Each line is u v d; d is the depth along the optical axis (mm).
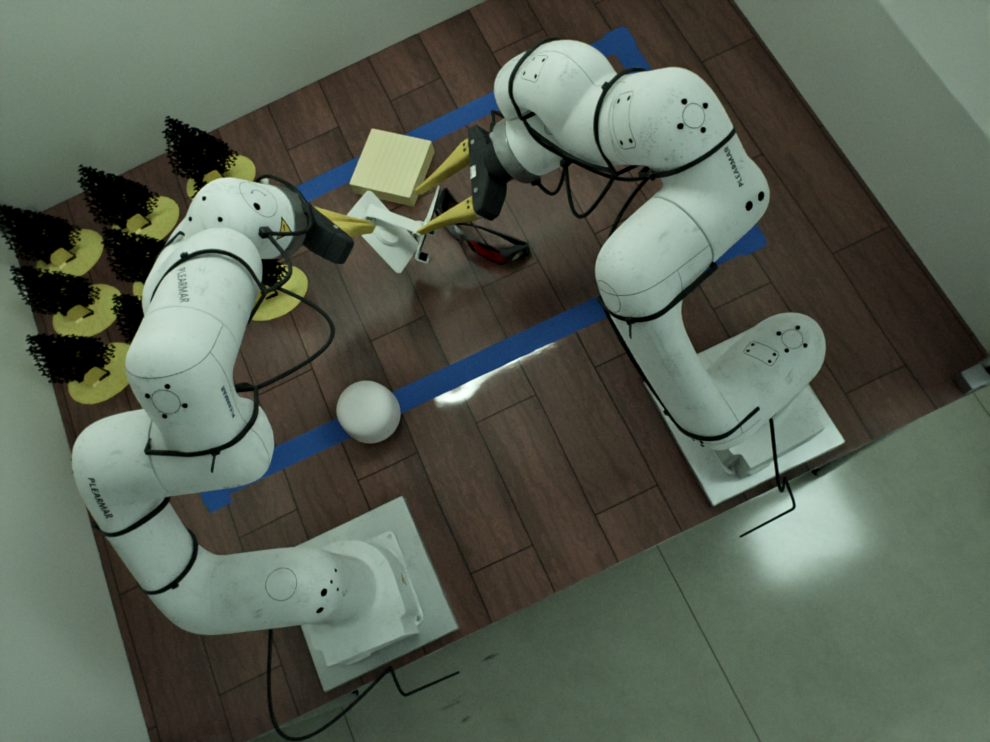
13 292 1213
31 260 1269
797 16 1092
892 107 987
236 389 685
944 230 1000
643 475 1043
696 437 766
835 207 1115
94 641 1012
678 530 1017
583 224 1159
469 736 1684
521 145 844
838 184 1124
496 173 894
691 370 698
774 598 1683
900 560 1672
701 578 1714
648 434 1057
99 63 1095
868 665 1623
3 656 851
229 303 649
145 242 1153
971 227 949
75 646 972
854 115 1071
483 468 1074
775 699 1628
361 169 1202
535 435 1077
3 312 1160
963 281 1010
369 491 1085
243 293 674
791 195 1129
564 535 1034
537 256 1154
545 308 1129
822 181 1129
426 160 1203
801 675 1634
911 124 967
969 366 1028
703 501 1023
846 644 1640
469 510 1060
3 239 1257
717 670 1658
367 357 1143
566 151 775
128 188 1173
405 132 1245
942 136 925
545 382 1097
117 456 645
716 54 1212
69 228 1204
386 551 1009
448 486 1073
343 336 1158
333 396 1133
